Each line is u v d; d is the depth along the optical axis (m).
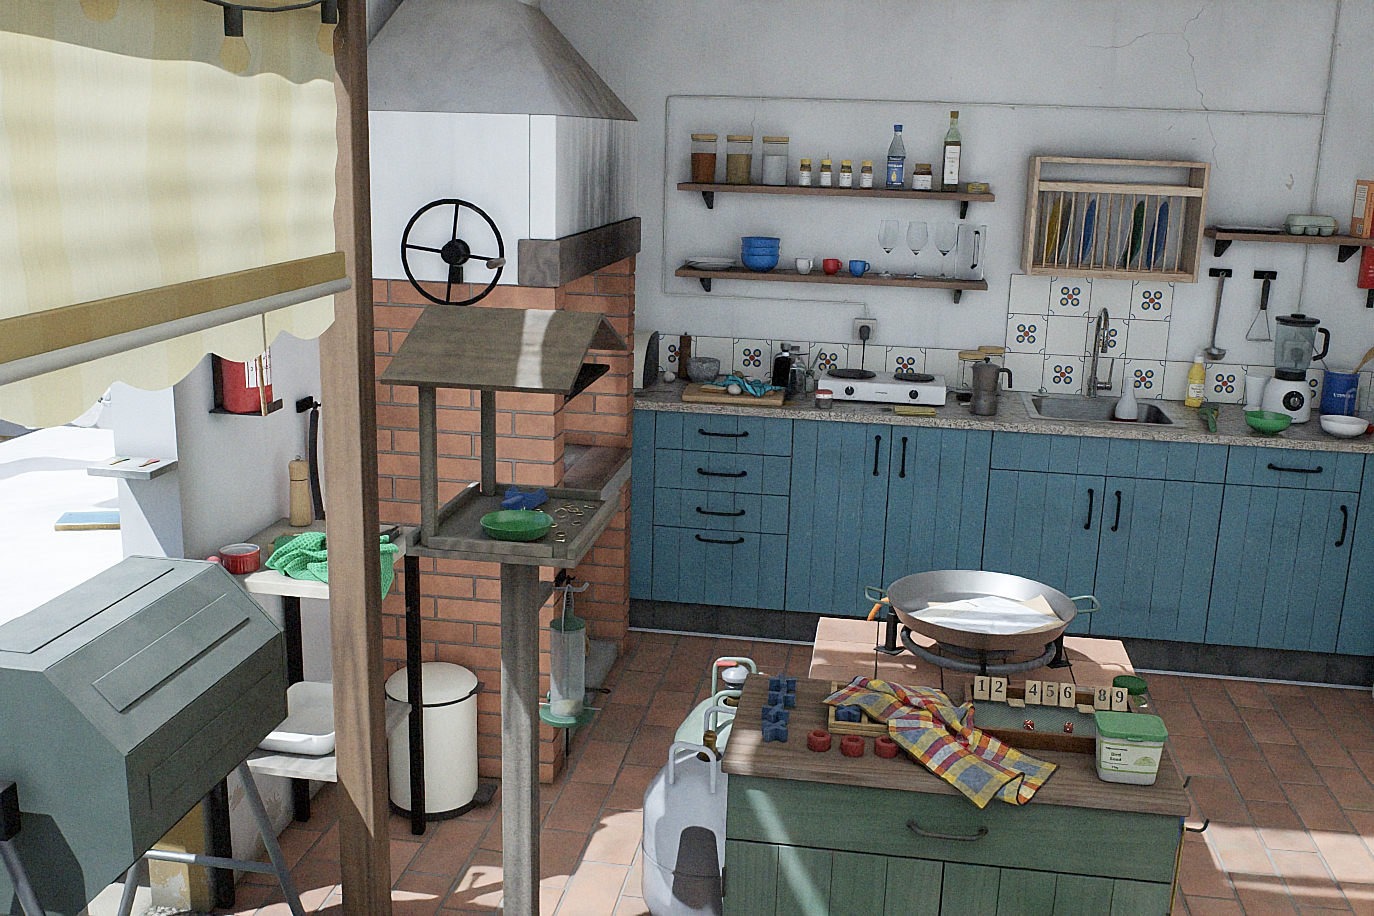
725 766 2.391
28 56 1.514
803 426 4.698
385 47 3.625
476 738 3.682
